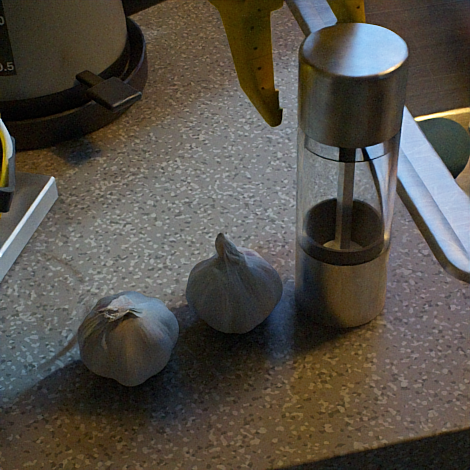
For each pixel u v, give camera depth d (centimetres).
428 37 94.1
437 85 97.4
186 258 58.9
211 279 51.9
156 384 51.7
